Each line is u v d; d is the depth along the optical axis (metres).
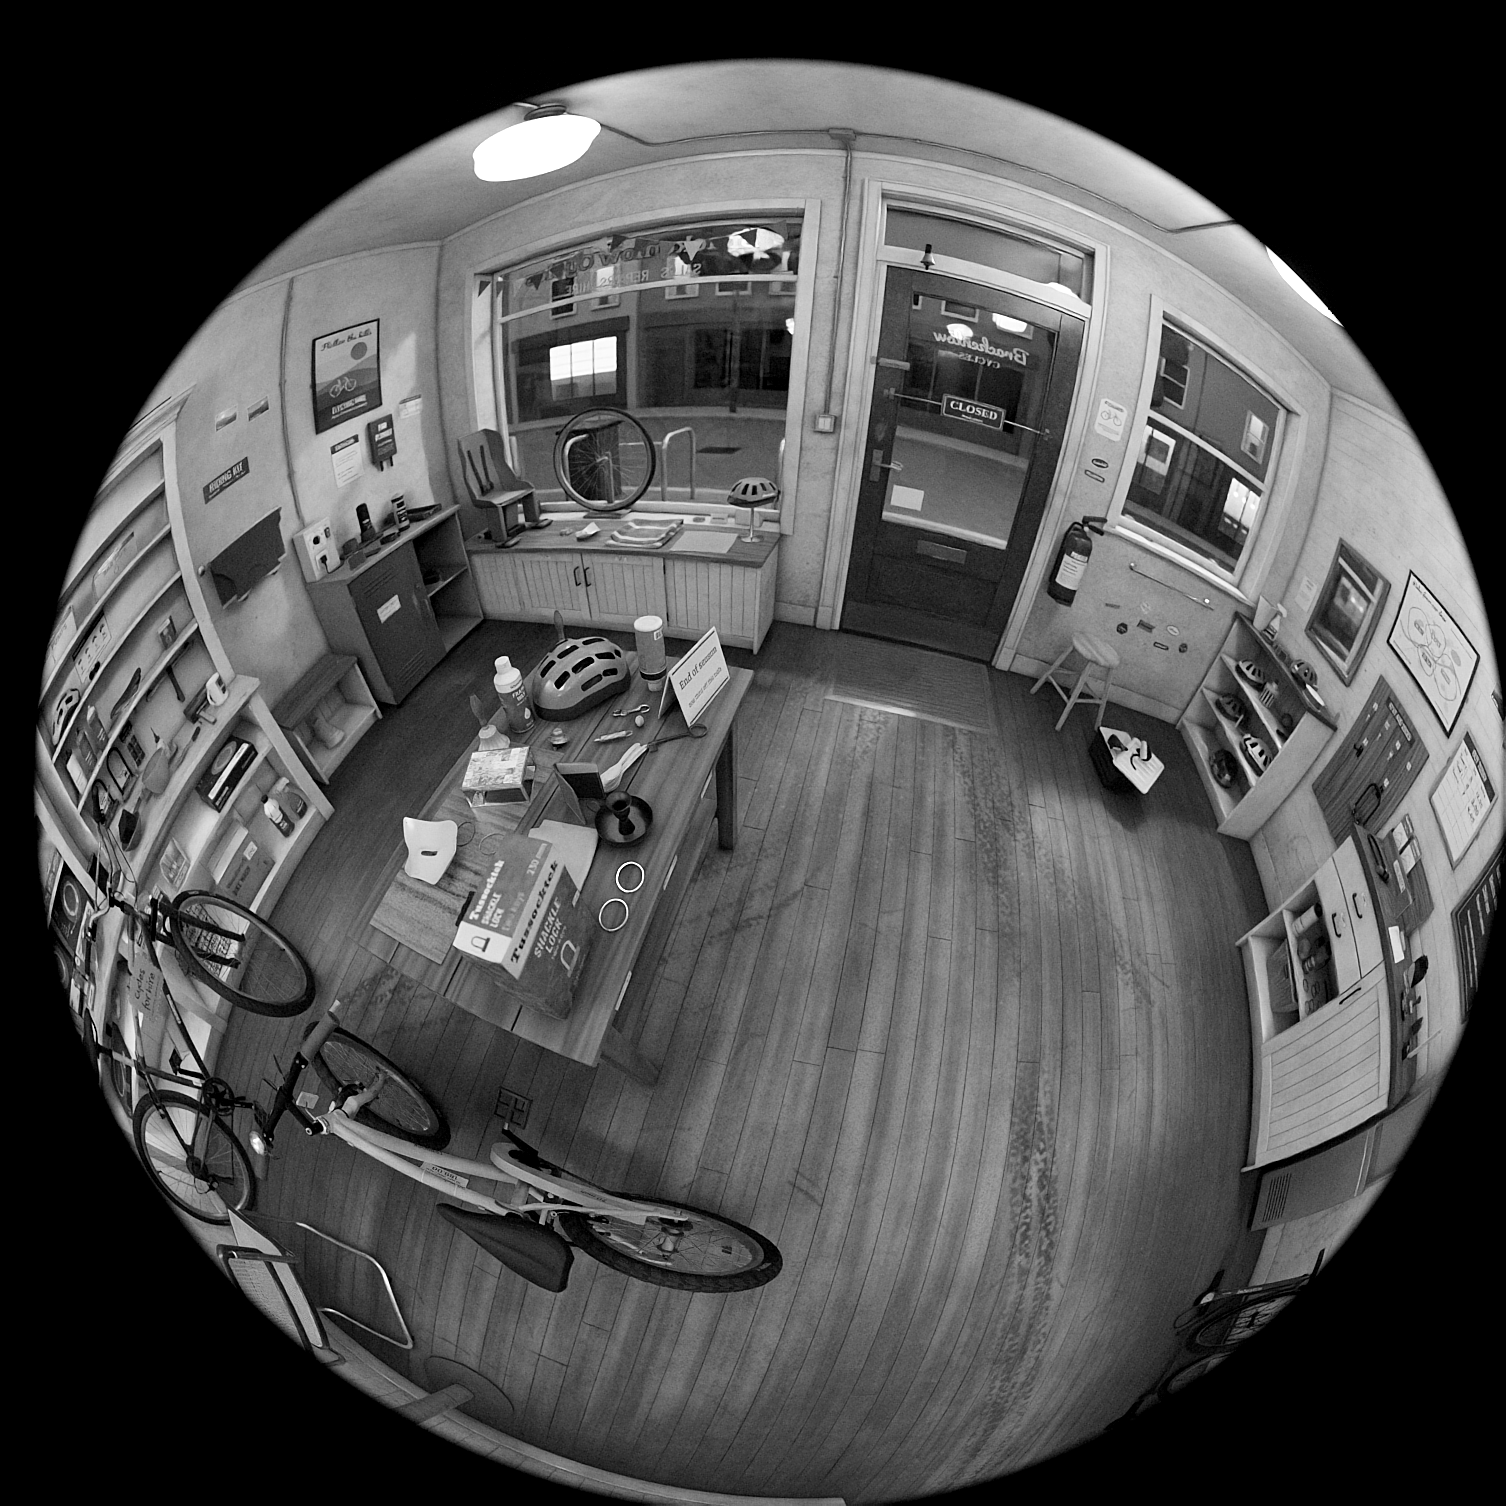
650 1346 0.625
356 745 2.010
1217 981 1.392
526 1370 0.423
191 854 0.876
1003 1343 0.568
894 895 1.686
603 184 0.781
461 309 1.383
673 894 1.425
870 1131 1.159
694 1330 0.691
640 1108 1.172
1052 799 2.024
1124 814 1.989
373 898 0.774
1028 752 2.215
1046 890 1.712
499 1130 1.053
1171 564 1.846
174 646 0.719
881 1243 0.916
